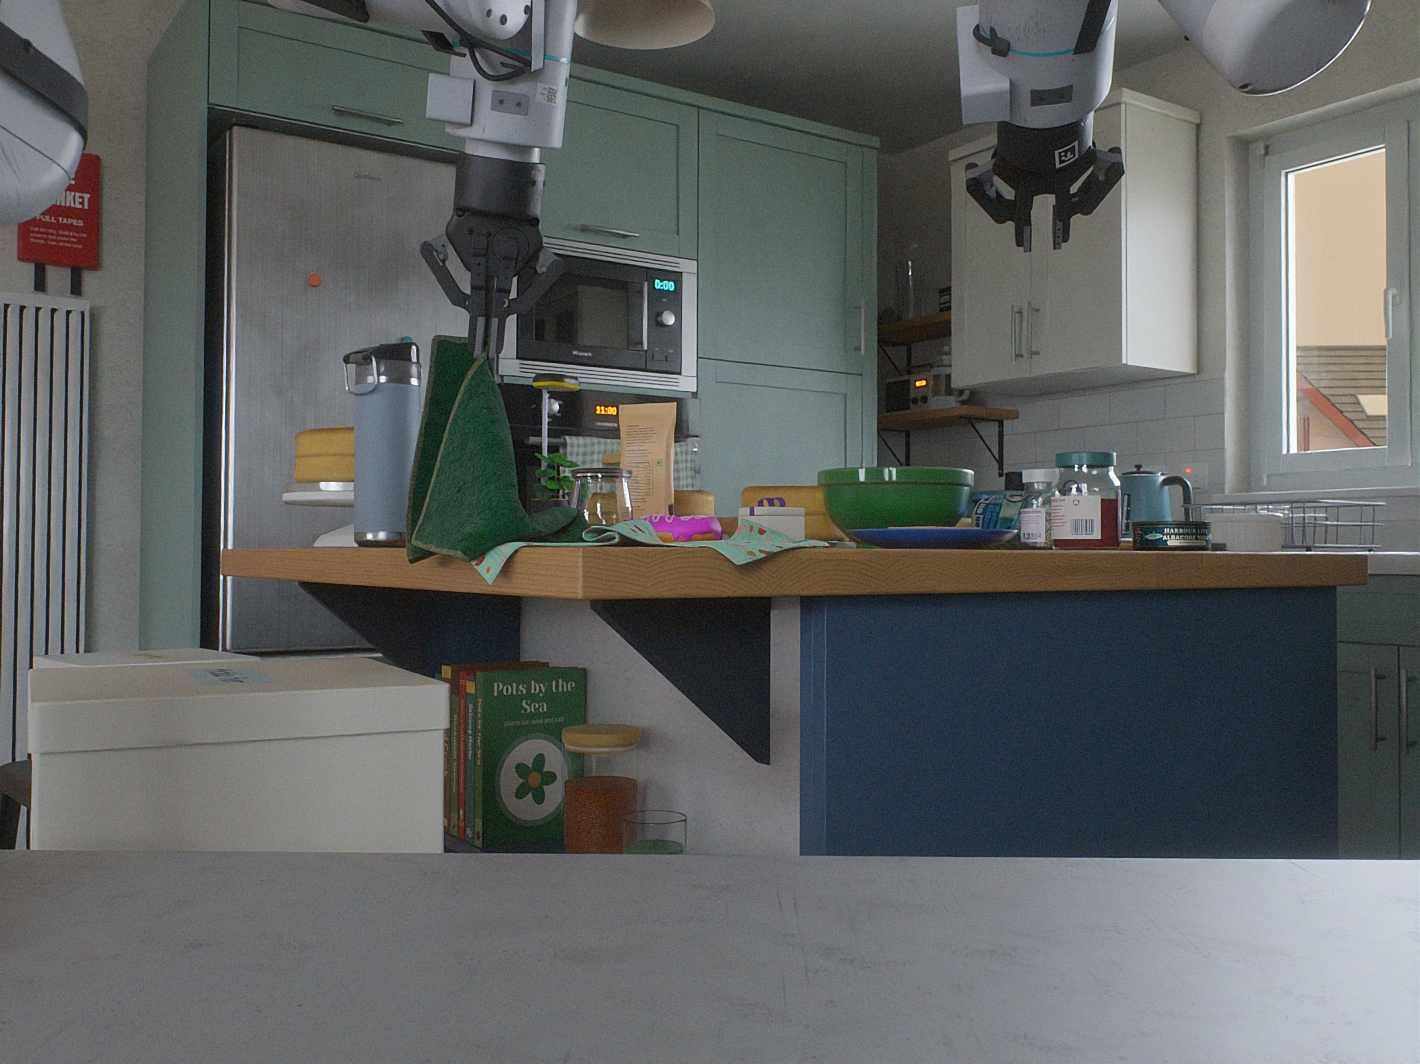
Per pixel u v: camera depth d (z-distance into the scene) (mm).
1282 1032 478
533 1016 491
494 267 1116
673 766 1674
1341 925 617
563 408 3313
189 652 1604
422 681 1053
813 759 1135
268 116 2948
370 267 2992
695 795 1630
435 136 3153
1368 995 519
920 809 1183
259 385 2846
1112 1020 490
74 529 3167
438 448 1166
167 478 3050
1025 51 920
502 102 1040
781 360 3738
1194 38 840
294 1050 457
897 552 1134
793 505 1680
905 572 1139
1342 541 3349
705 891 674
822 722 1125
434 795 1027
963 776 1215
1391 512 3239
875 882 694
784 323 3757
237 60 2892
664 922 617
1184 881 699
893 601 1169
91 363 3278
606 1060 449
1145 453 3861
